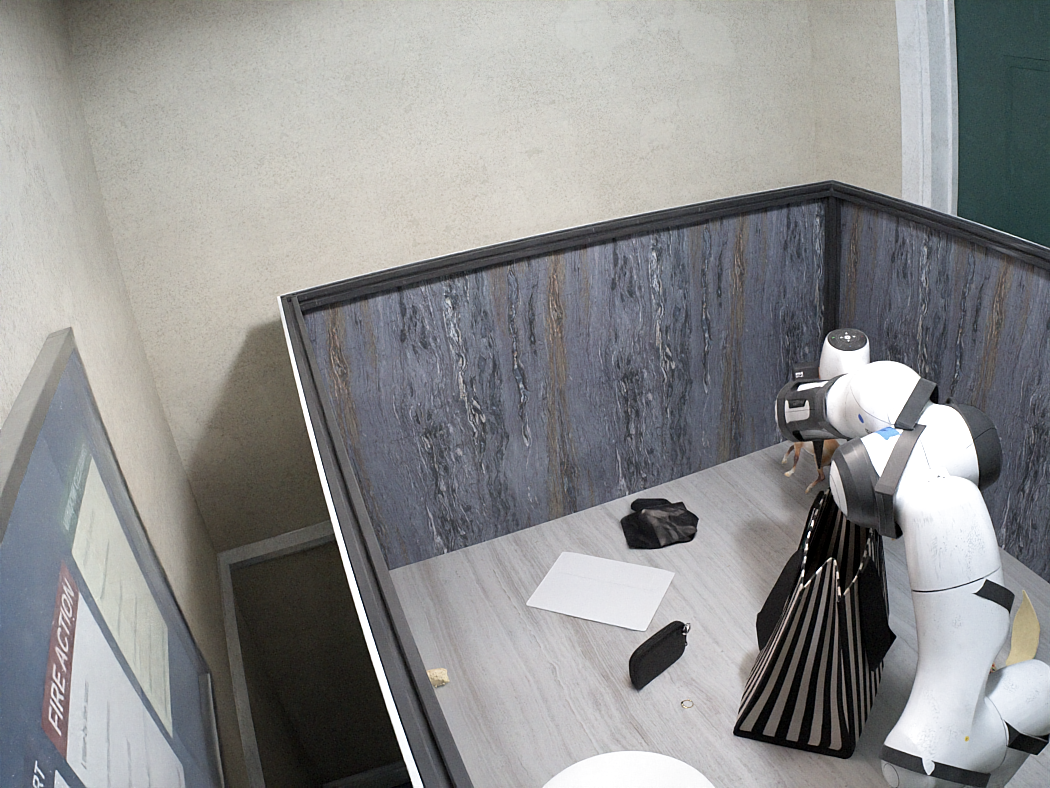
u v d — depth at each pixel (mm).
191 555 1369
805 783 1095
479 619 1569
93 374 982
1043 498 1342
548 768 1212
